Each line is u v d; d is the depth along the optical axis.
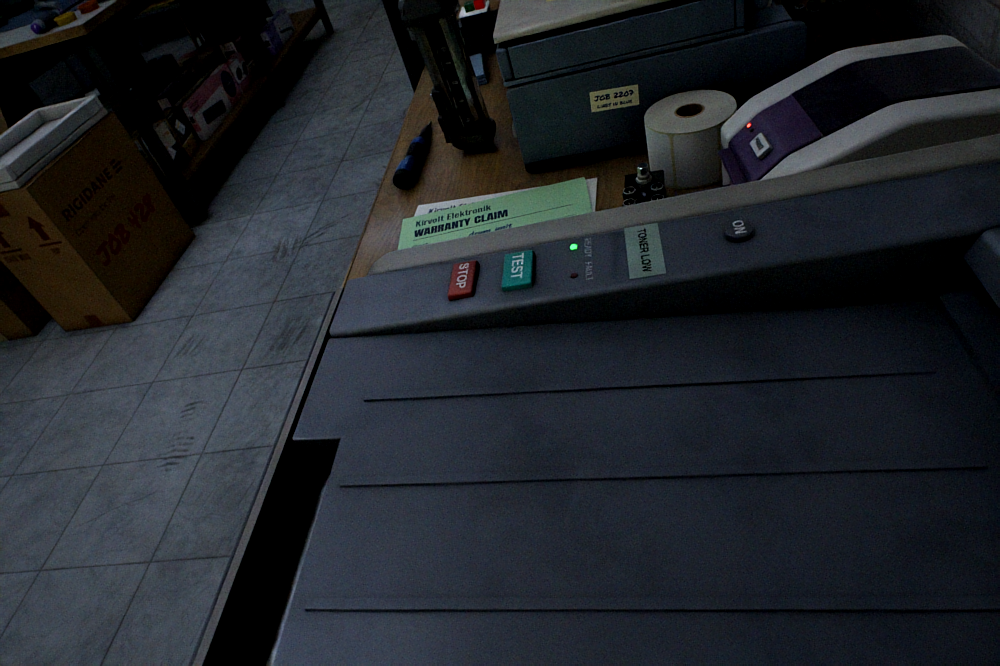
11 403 2.145
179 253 2.571
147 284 2.395
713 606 0.212
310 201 2.635
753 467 0.246
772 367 0.280
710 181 0.679
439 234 0.739
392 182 0.867
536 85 0.715
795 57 0.676
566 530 0.240
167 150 2.592
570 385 0.289
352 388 0.310
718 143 0.655
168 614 1.410
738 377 0.278
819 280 0.293
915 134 0.459
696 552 0.227
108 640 1.402
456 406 0.292
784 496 0.237
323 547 0.251
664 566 0.225
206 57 3.725
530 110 0.734
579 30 0.675
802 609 0.207
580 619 0.217
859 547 0.220
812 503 0.233
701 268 0.298
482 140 0.846
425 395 0.298
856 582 0.212
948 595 0.205
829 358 0.279
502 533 0.243
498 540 0.242
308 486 0.308
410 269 0.360
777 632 0.205
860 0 0.823
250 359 1.985
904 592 0.207
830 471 0.240
